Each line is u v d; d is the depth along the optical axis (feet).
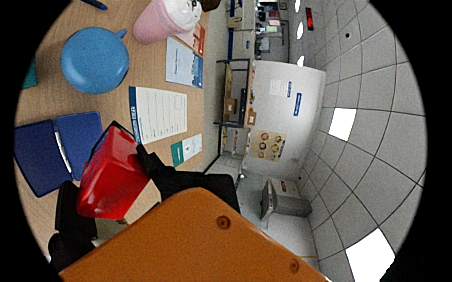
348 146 2.948
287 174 8.899
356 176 2.166
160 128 0.844
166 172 0.190
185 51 0.809
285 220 5.057
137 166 0.182
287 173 8.865
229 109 7.566
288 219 5.085
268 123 8.023
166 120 0.892
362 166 1.941
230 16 5.190
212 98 6.570
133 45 0.363
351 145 2.747
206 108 6.118
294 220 4.918
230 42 6.365
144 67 0.519
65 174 0.166
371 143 1.589
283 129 7.680
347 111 3.013
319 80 4.960
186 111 1.149
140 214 0.689
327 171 4.351
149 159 0.194
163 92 0.768
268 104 7.448
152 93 0.667
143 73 0.532
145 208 0.752
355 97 2.314
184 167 1.340
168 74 0.742
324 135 5.217
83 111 0.249
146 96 0.625
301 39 7.045
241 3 3.575
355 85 2.146
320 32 3.381
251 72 5.525
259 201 6.798
